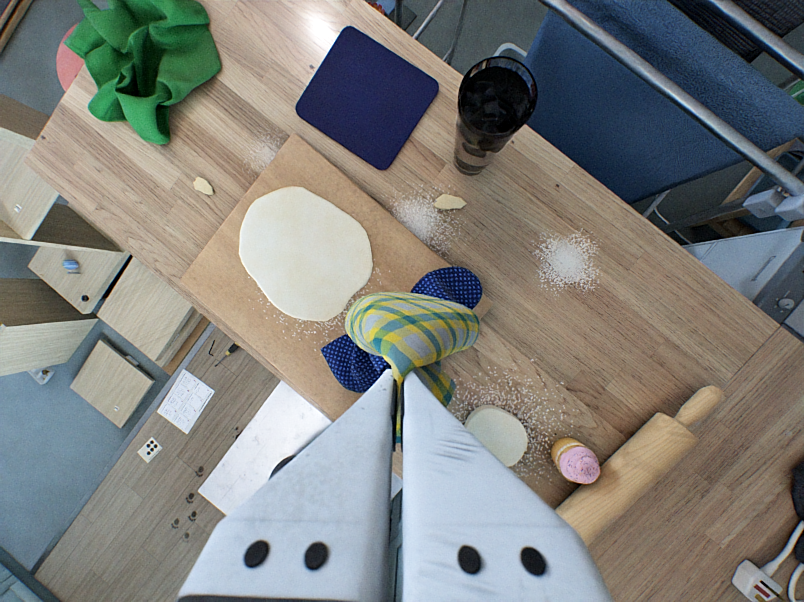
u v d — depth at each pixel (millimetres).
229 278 482
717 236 1269
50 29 1457
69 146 510
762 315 438
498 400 475
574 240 453
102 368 1483
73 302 1376
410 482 69
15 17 1442
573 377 464
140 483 1546
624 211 445
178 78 462
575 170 448
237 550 54
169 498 1537
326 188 463
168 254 505
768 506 451
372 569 52
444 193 465
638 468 414
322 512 61
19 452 1594
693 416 416
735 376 445
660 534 465
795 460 444
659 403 456
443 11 1309
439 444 79
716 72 403
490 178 458
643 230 445
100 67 483
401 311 198
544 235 456
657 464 408
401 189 470
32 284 1397
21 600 1507
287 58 473
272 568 51
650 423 437
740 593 460
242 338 503
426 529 57
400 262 460
